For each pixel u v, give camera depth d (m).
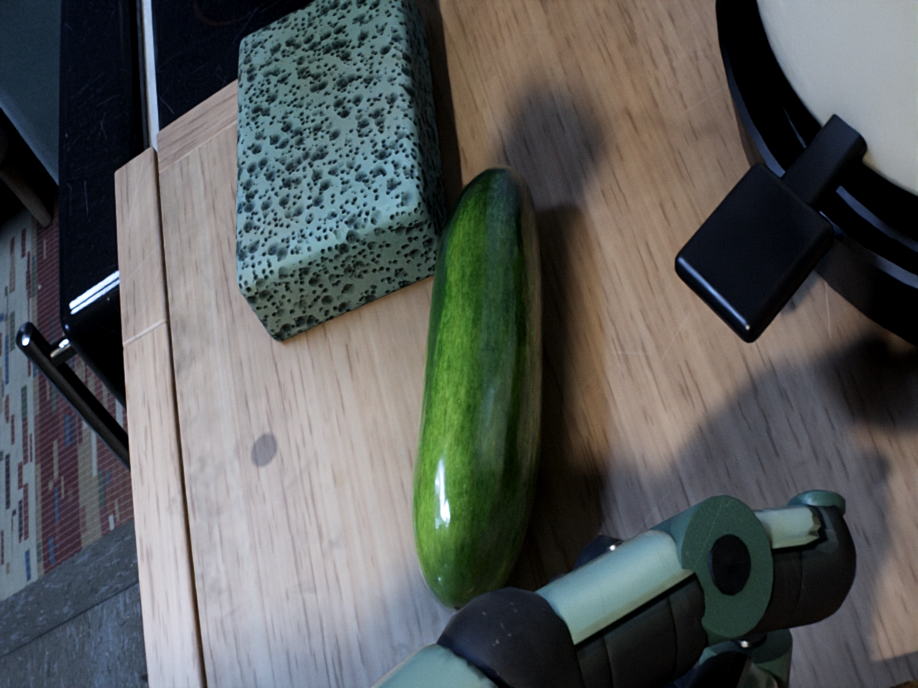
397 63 0.344
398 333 0.334
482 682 0.123
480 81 0.366
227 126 0.406
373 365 0.333
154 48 0.556
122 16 0.591
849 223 0.267
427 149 0.340
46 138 1.576
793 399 0.276
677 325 0.299
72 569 1.597
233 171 0.394
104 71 0.572
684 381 0.291
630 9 0.354
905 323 0.263
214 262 0.378
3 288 1.936
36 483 1.694
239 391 0.349
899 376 0.267
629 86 0.340
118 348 0.514
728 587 0.138
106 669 1.496
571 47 0.357
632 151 0.329
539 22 0.367
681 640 0.135
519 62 0.362
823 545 0.146
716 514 0.140
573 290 0.317
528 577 0.285
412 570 0.299
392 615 0.295
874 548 0.252
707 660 0.155
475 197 0.307
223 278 0.373
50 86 1.523
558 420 0.301
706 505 0.140
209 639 0.314
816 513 0.148
